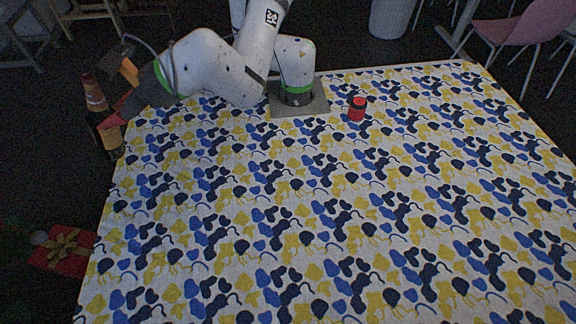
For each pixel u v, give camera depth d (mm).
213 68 578
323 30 3059
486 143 1095
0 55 2613
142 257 841
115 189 985
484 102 1238
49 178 1919
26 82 2560
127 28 3009
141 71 617
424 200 947
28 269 1553
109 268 822
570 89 2426
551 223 893
